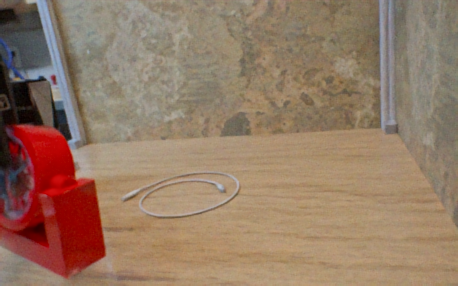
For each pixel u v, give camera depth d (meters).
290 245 0.482
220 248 0.496
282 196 0.629
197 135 1.089
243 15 0.953
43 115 0.436
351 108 0.955
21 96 0.472
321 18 0.909
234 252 0.482
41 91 0.455
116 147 1.107
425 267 0.406
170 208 0.639
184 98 1.064
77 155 1.073
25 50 1.991
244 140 1.003
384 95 0.897
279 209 0.584
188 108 1.070
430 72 0.559
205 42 1.000
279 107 1.002
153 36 1.032
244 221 0.560
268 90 0.995
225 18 0.967
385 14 0.844
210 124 1.068
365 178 0.658
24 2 0.328
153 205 0.661
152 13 1.013
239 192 0.668
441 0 0.486
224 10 0.962
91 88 1.132
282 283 0.410
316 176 0.695
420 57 0.618
